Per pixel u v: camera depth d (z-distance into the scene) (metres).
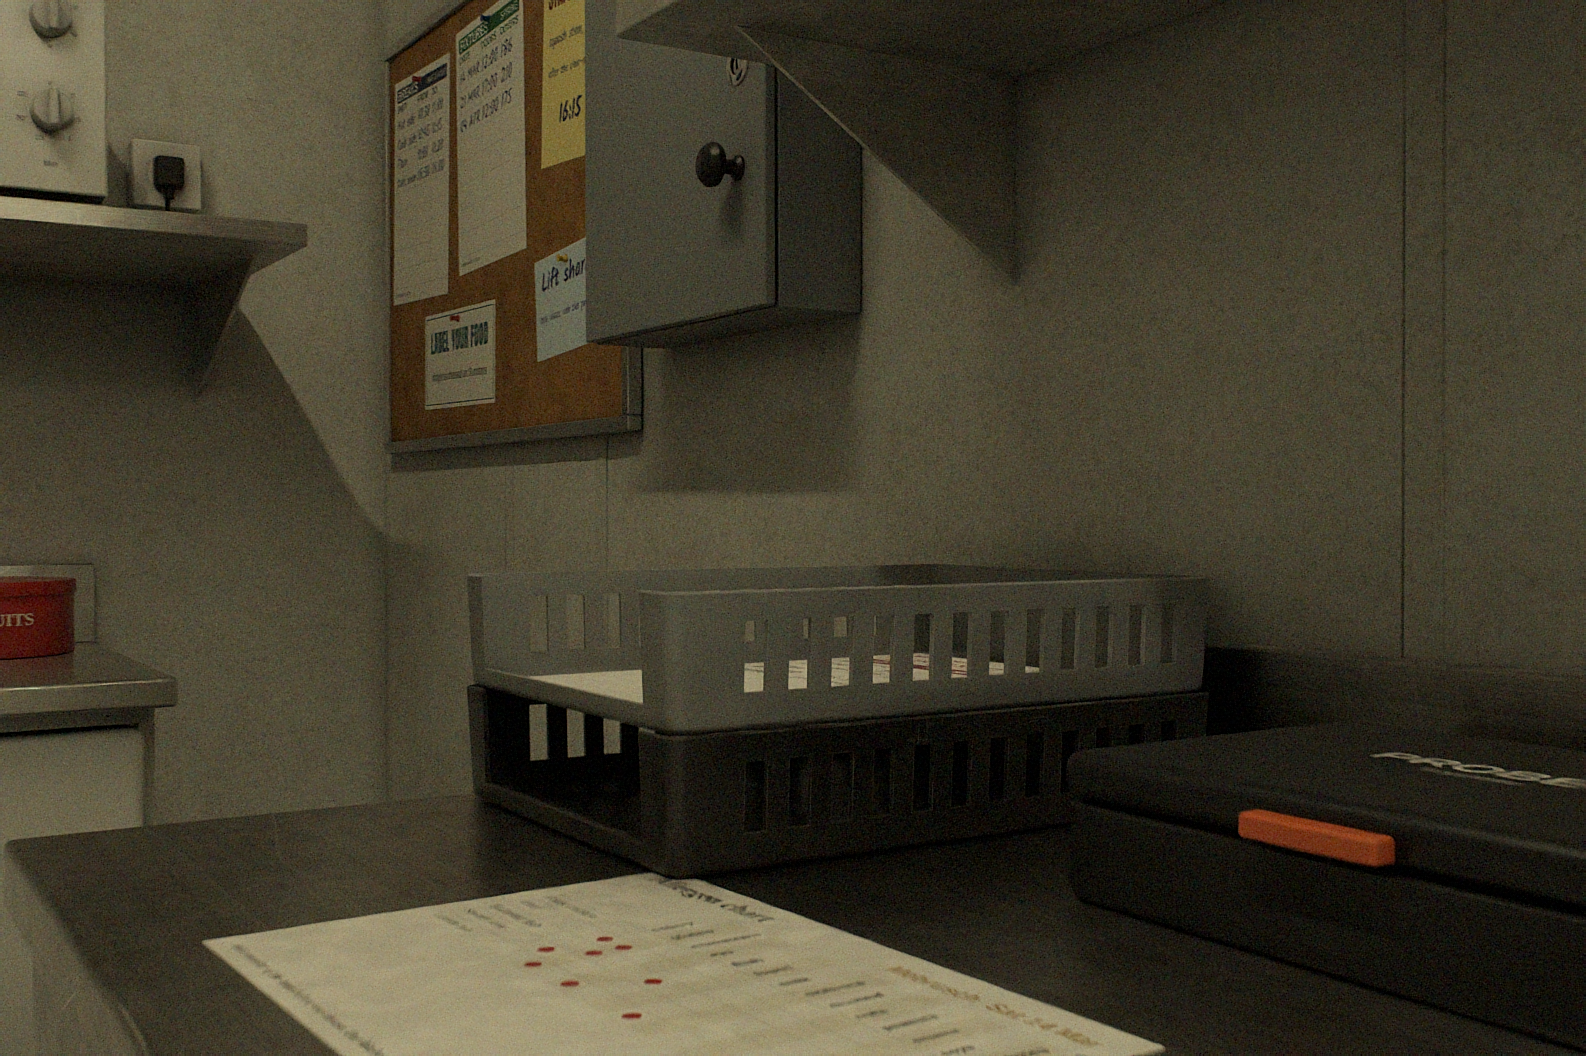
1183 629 0.873
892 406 1.201
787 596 0.734
